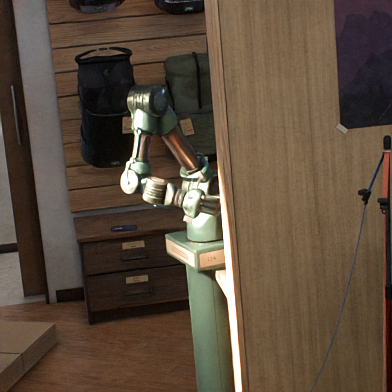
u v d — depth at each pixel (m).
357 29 3.003
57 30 5.588
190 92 5.488
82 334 5.425
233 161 3.038
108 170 5.793
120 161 5.587
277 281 3.139
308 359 3.209
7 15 5.684
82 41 5.619
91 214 5.857
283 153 3.054
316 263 3.144
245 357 3.174
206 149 5.586
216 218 3.921
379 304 3.203
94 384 4.805
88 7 5.419
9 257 6.874
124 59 5.499
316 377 3.226
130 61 5.680
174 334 5.317
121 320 5.574
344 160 3.086
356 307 3.194
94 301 5.504
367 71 3.035
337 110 3.050
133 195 5.845
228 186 3.048
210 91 5.503
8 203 6.910
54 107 5.697
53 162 5.762
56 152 5.752
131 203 5.853
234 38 2.960
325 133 3.060
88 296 5.512
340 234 3.135
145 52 5.681
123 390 4.715
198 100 5.494
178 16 5.664
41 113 5.694
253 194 3.069
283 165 3.062
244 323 3.153
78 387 4.788
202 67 5.443
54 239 5.857
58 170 5.776
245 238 3.095
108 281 5.491
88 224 5.653
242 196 3.065
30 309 5.863
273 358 3.192
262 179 3.063
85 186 5.795
